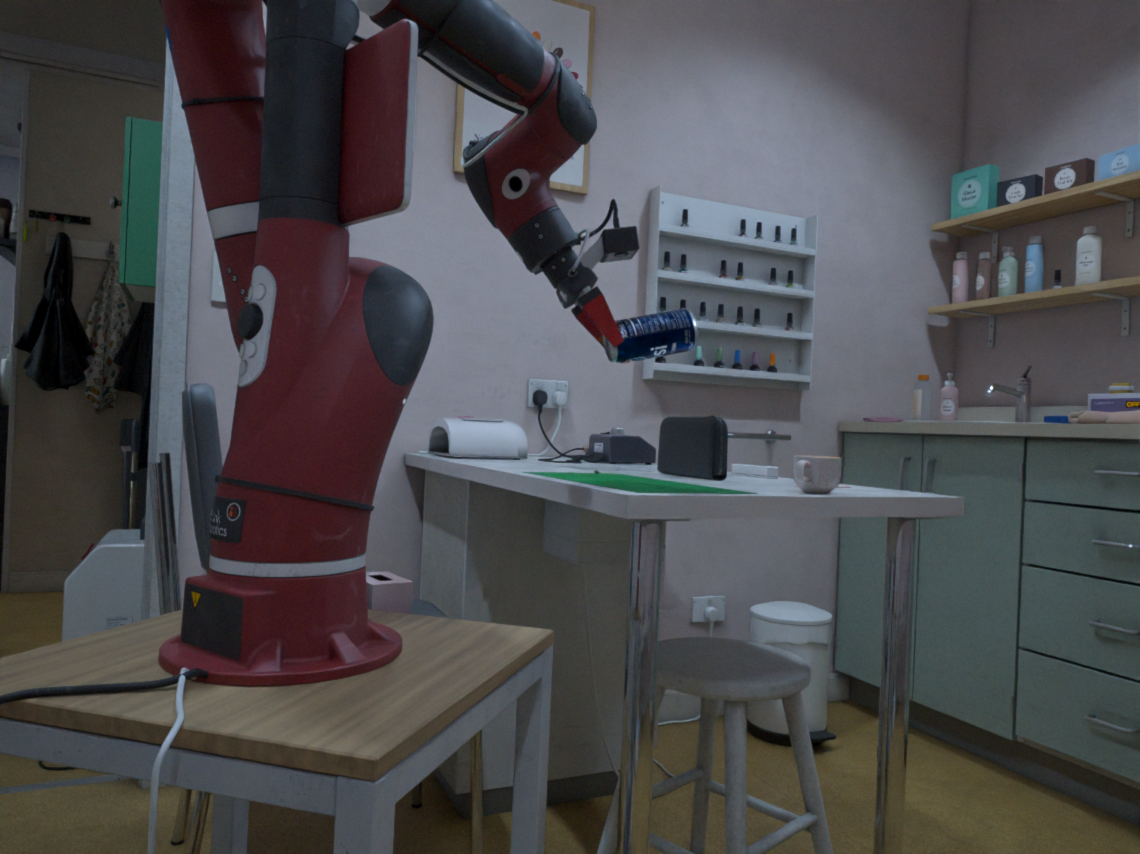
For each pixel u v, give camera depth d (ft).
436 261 6.878
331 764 1.761
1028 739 6.716
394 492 6.759
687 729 7.667
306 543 2.306
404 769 1.867
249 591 2.235
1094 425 6.194
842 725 7.952
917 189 9.145
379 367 2.411
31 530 12.241
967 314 9.036
